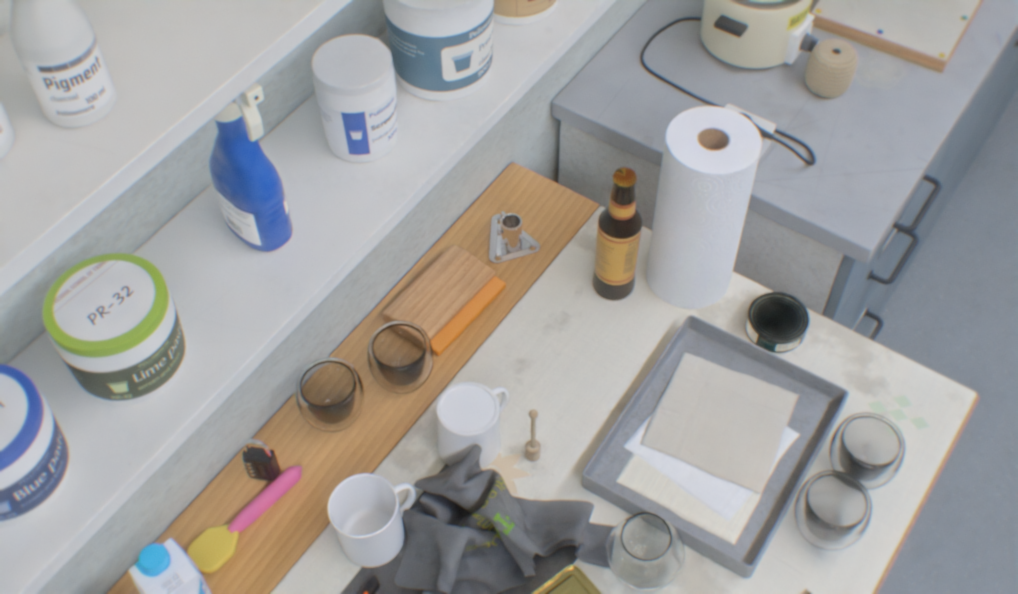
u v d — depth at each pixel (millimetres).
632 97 1859
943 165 2206
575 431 1533
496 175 1821
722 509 1453
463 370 1595
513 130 1796
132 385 1021
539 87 1804
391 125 1208
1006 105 2910
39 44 776
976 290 2740
